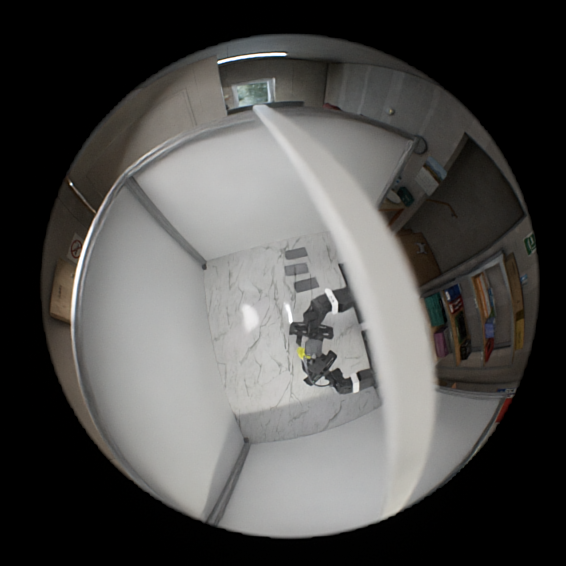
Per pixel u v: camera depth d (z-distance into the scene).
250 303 0.882
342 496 0.132
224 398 0.677
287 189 0.616
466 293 0.888
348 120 0.293
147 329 0.349
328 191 0.092
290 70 0.758
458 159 0.680
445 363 1.177
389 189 0.661
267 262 0.959
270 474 0.330
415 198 1.269
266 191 0.598
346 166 0.532
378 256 0.078
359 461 0.309
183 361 0.488
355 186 0.095
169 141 0.216
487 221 0.684
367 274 0.074
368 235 0.082
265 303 0.884
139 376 0.241
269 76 0.871
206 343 0.736
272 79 0.990
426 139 0.634
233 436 0.541
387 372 0.062
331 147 0.432
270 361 0.789
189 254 0.774
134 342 0.273
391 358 0.062
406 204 1.368
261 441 0.622
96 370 0.099
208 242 0.793
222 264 0.954
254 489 0.218
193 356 0.573
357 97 0.941
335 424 0.664
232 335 0.826
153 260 0.446
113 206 0.207
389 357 0.062
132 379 0.209
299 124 0.326
